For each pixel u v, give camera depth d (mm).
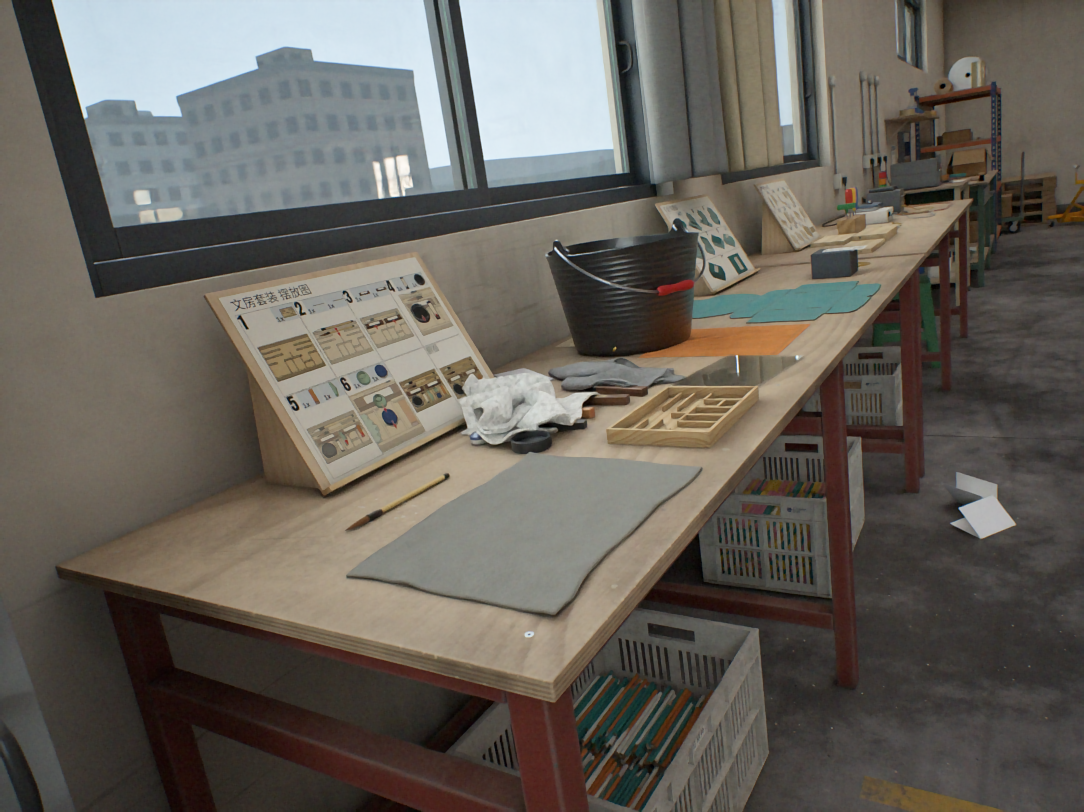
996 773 1446
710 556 2246
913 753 1524
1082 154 9936
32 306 943
